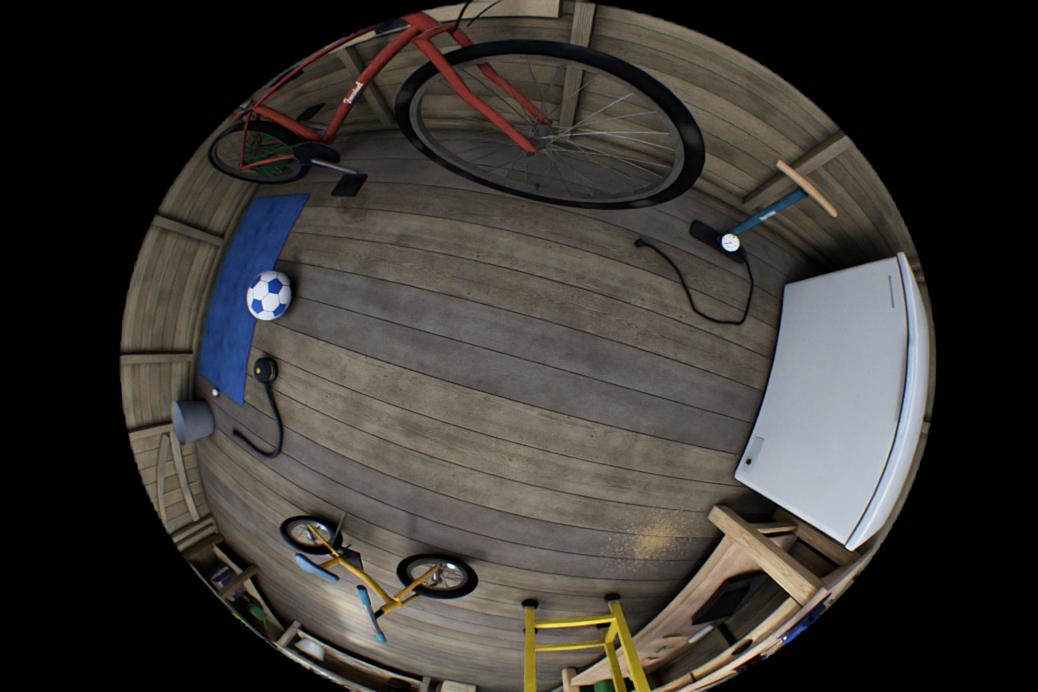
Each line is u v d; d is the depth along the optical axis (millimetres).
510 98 822
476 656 1115
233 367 1063
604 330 1073
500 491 1085
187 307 912
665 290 1070
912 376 244
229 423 1084
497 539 1090
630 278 1069
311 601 1111
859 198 417
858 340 548
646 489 1085
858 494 361
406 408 1079
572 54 227
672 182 552
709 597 850
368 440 1082
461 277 1070
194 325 1023
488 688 1136
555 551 1091
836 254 912
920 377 225
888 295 376
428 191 1062
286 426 1086
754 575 806
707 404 1078
